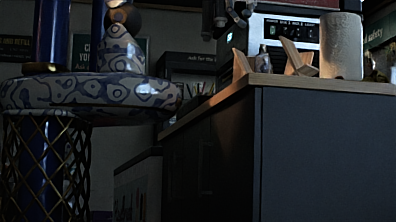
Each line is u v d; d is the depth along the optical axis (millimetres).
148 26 6427
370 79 2103
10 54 6124
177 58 6009
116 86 2147
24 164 2209
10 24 6174
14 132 2307
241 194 1992
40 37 2269
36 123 2170
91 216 5868
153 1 6445
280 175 1916
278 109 1936
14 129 2179
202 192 2285
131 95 2153
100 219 5684
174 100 2235
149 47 6393
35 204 2186
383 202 1968
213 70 6060
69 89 2152
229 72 2675
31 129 2218
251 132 1938
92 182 6164
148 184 3213
